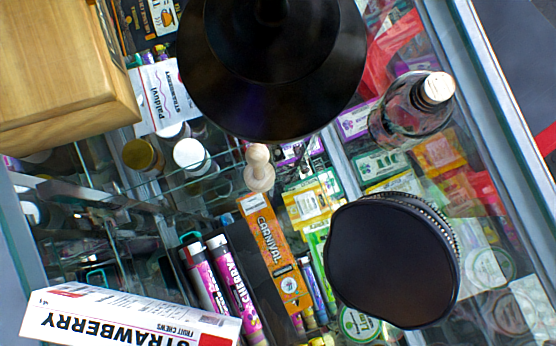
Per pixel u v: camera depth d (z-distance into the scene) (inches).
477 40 15.24
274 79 12.53
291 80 12.56
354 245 13.18
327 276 13.96
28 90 11.95
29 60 12.02
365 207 12.74
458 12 15.34
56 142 14.48
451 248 12.13
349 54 14.30
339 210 13.19
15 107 11.92
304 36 12.37
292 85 13.76
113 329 12.13
